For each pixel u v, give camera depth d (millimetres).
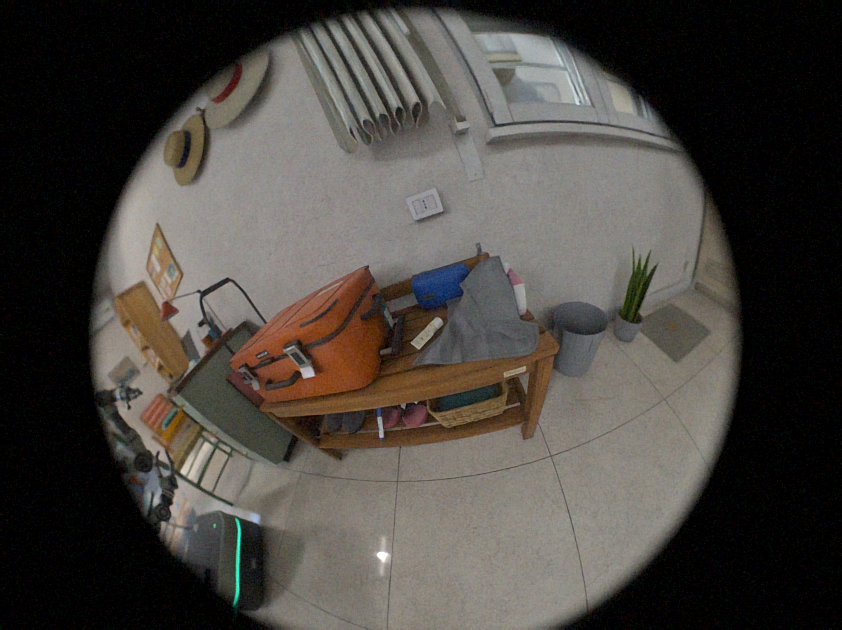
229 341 707
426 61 222
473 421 558
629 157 276
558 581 160
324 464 768
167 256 530
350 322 379
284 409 491
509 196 499
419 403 641
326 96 261
